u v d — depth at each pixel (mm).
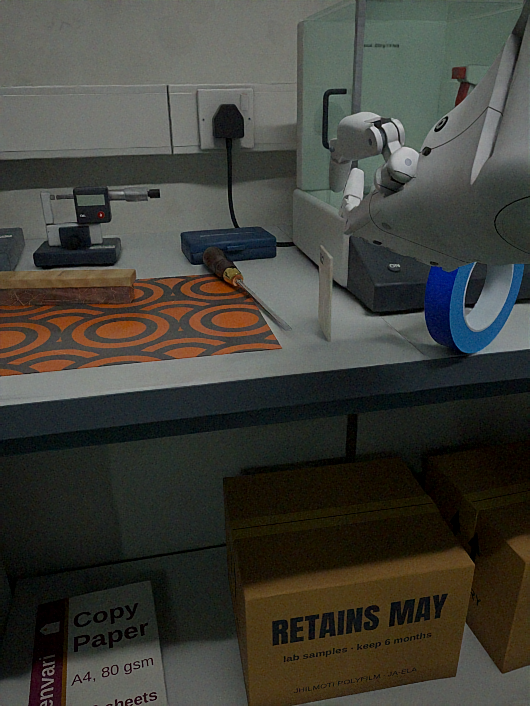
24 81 874
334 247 684
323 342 544
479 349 520
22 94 837
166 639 1064
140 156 950
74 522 1203
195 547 1296
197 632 1077
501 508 1004
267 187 1014
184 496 1235
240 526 971
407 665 953
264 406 489
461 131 250
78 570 1223
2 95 832
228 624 1093
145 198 801
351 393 503
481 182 204
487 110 227
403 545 925
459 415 1307
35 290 642
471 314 535
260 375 482
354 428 1257
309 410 542
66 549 1225
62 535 1209
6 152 862
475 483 1070
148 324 591
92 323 596
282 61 939
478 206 214
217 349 530
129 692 917
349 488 1061
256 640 866
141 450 1169
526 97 195
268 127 926
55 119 858
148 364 505
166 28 886
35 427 453
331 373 491
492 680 981
